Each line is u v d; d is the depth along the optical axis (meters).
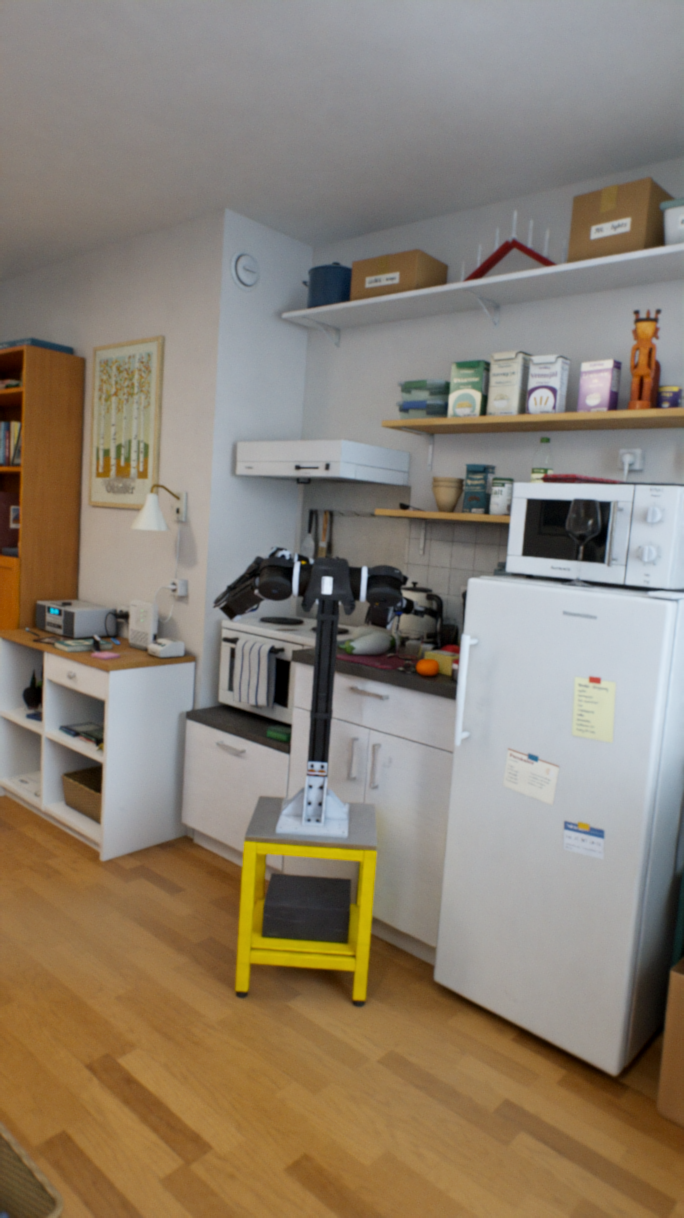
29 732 3.594
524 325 2.692
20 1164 1.407
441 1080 1.915
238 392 3.122
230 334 3.057
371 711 2.448
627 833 1.859
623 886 1.870
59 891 2.706
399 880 2.398
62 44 1.982
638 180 2.212
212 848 3.102
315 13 1.791
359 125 2.281
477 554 2.837
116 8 1.824
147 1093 1.800
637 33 1.782
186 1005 2.130
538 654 1.996
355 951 2.184
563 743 1.959
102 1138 1.663
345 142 2.389
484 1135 1.745
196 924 2.552
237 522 3.202
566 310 2.589
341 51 1.929
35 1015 2.045
